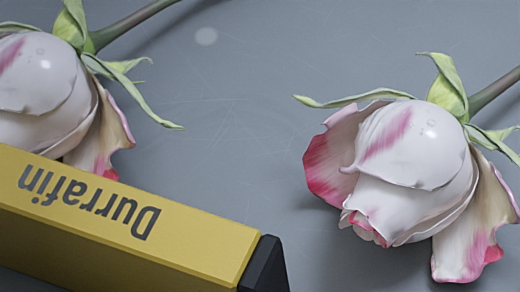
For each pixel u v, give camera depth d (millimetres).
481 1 471
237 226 382
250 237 380
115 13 471
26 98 414
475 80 455
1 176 391
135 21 450
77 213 384
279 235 428
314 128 447
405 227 403
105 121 430
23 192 388
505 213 411
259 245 379
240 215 432
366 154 404
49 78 415
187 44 464
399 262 423
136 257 380
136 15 450
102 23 469
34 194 388
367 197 401
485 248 413
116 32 445
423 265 422
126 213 384
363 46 463
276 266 382
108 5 473
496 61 459
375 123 407
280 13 470
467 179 408
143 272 387
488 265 422
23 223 390
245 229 381
